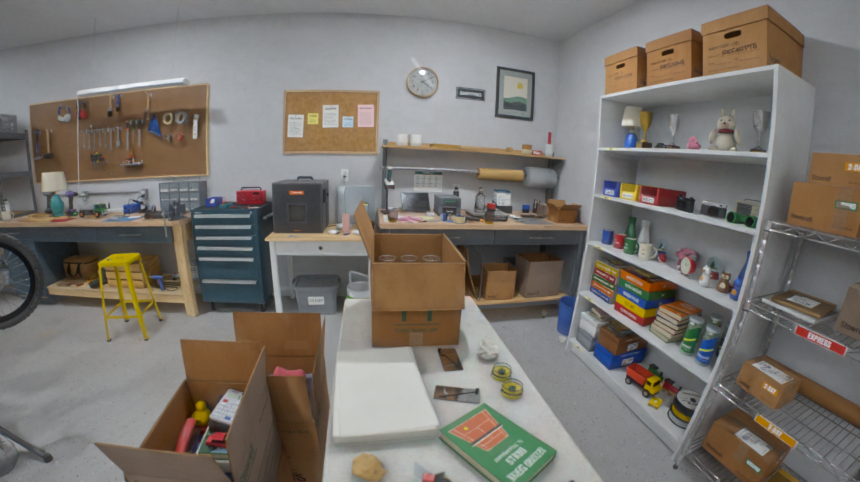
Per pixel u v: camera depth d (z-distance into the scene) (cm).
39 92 208.4
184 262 235.3
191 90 248.1
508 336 260.7
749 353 115.7
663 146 151.9
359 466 56.4
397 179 308.2
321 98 276.2
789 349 102.7
